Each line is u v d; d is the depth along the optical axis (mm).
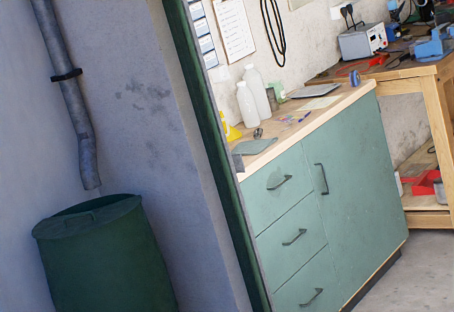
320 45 4399
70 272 2659
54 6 2908
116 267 2659
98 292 2658
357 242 3717
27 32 2923
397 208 4023
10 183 2832
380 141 3931
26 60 2912
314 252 3446
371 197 3837
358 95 3773
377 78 4005
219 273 2928
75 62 2952
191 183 2845
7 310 2799
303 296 3366
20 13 2905
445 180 4055
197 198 2855
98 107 2970
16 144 2859
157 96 2786
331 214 3564
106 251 2643
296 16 4236
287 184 3323
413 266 4027
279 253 3255
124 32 2765
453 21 4583
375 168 3880
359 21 4728
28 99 2909
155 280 2751
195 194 2853
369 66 4133
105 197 2957
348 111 3720
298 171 3389
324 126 3560
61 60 2895
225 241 2905
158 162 2899
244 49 3841
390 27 4609
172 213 2953
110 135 2988
